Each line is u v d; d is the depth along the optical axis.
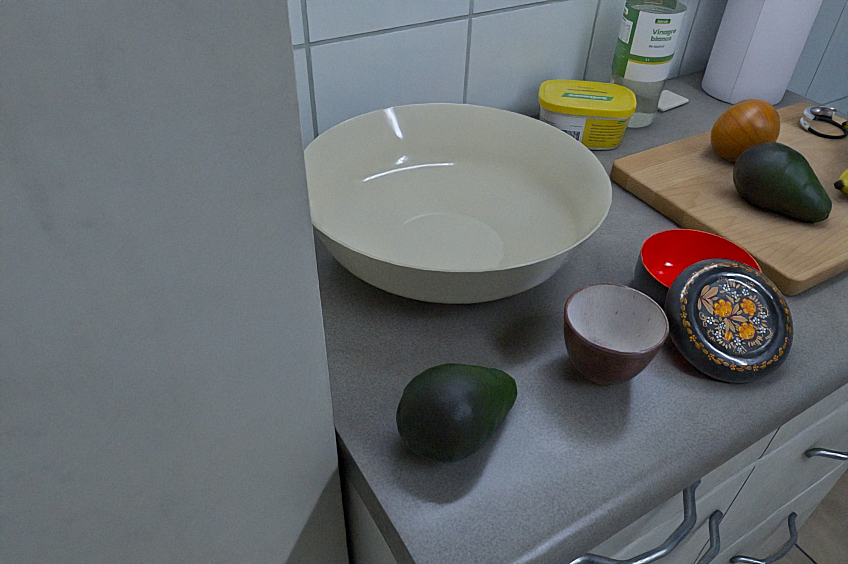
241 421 0.386
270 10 0.255
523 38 0.795
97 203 0.263
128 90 0.245
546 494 0.434
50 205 0.254
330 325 0.554
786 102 0.933
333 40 0.666
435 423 0.412
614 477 0.446
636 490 0.441
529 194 0.671
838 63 1.234
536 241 0.623
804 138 0.799
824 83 1.250
